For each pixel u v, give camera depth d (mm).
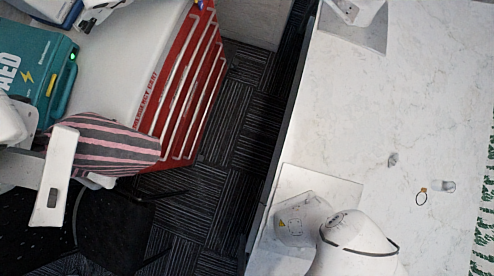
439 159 663
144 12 458
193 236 1369
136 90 439
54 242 698
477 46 712
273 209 623
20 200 551
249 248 1147
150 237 1364
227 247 1364
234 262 1354
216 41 879
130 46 449
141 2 461
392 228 639
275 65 1482
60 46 375
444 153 665
